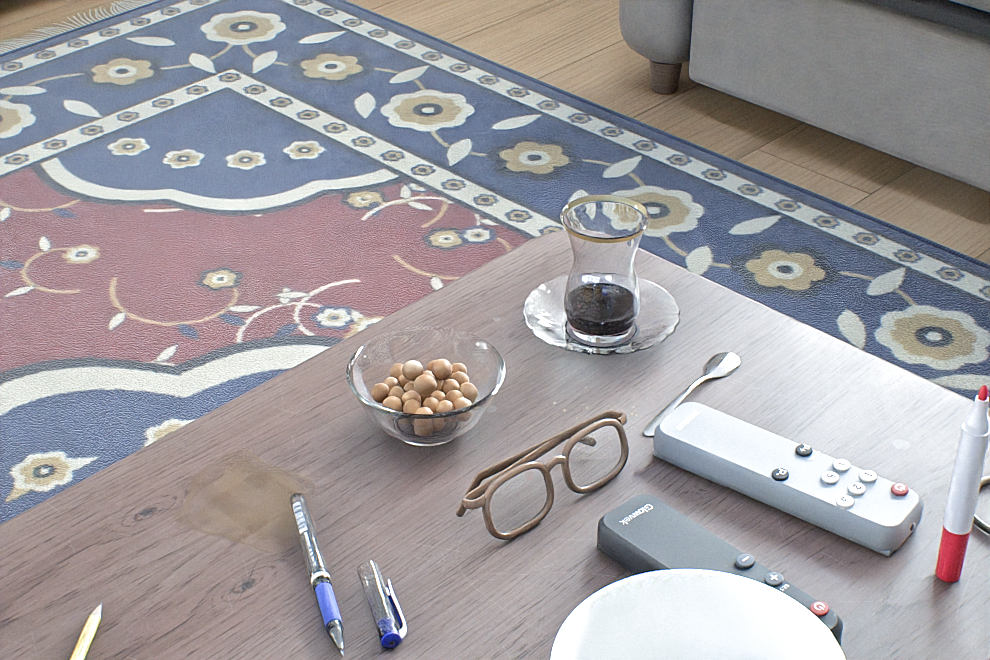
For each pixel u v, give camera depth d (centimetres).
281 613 99.0
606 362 120.5
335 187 234.9
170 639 97.2
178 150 243.9
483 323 124.7
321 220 227.2
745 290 212.8
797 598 97.0
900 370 119.7
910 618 98.7
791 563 102.7
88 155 242.5
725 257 219.4
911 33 220.4
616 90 261.3
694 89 261.7
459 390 112.1
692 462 109.3
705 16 243.3
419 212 229.1
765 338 123.1
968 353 201.2
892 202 232.1
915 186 235.9
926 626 98.2
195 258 219.0
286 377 118.9
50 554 103.3
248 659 95.9
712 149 245.1
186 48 273.3
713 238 223.4
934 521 106.0
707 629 93.5
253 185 235.2
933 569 102.3
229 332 204.6
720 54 244.2
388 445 112.4
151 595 100.3
